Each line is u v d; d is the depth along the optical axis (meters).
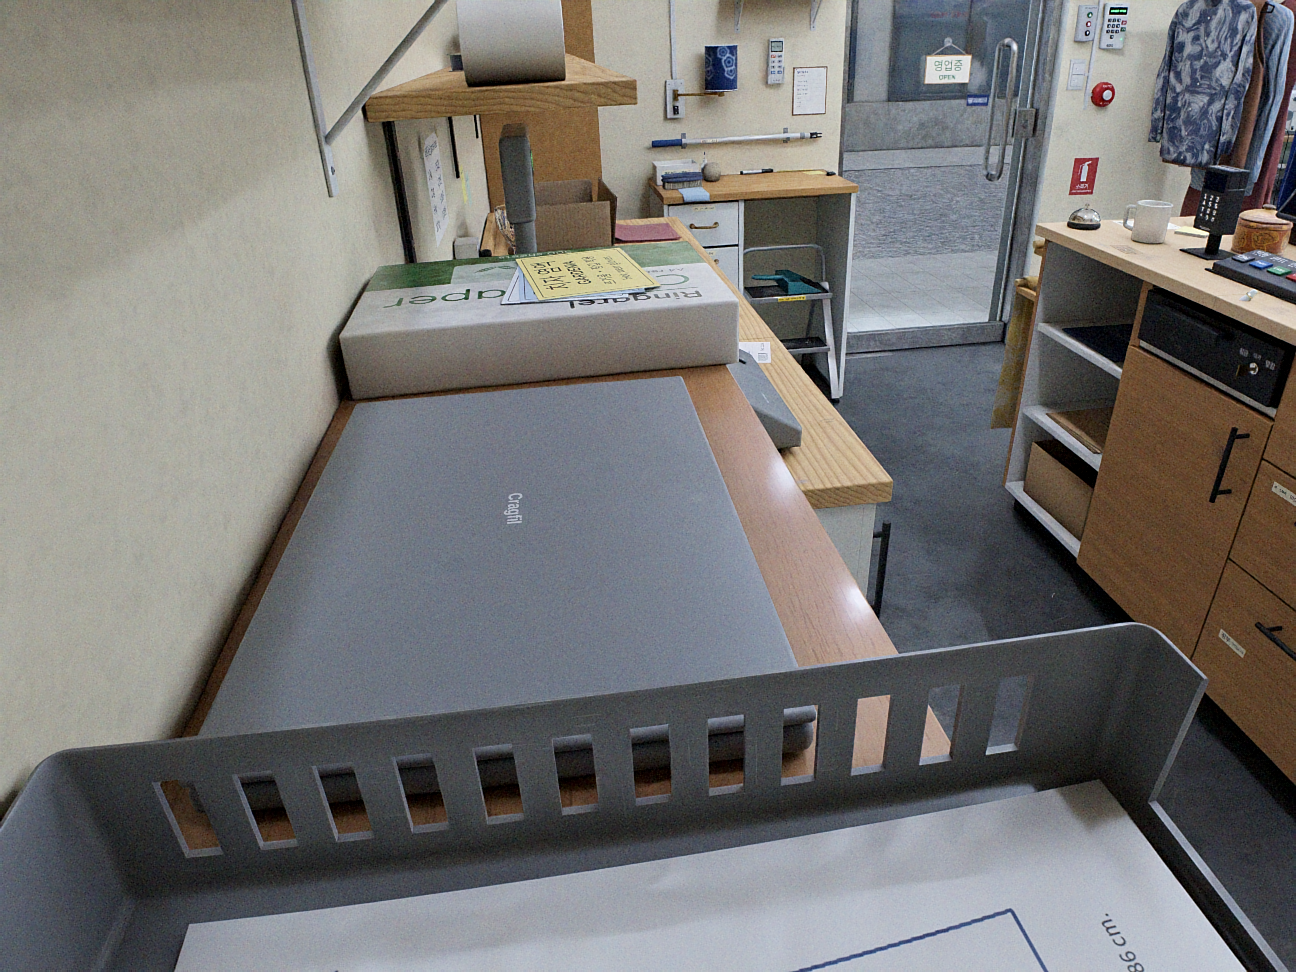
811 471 1.091
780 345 1.514
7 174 0.249
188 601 0.349
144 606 0.312
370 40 0.871
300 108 0.587
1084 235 2.102
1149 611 1.949
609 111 3.214
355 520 0.425
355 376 0.617
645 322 0.630
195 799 0.282
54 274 0.271
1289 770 1.558
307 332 0.561
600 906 0.246
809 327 3.611
